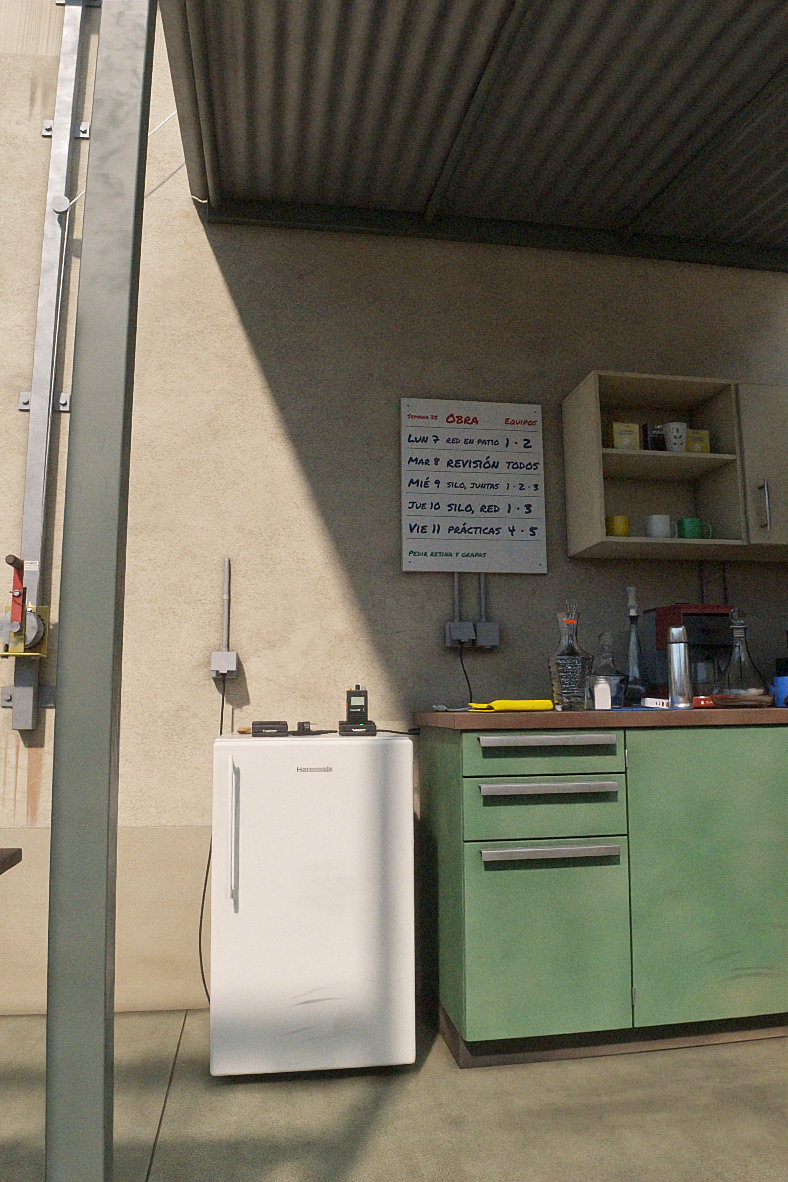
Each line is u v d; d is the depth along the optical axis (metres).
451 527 2.833
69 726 0.882
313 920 2.036
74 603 0.900
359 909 2.057
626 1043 2.159
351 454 2.836
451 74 2.173
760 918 2.193
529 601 2.861
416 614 2.794
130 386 0.976
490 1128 1.779
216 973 1.984
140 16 1.008
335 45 2.052
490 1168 1.616
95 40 2.906
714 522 2.856
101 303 0.950
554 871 2.125
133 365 0.994
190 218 2.866
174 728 2.625
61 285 2.660
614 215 2.951
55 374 2.712
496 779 2.136
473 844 2.104
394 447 2.863
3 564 2.613
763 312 3.167
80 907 0.858
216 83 2.209
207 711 2.648
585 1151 1.672
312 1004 2.008
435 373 2.923
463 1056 2.092
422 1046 2.233
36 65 2.859
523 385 2.968
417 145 2.524
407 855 2.093
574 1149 1.682
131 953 2.508
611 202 2.888
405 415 2.863
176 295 2.820
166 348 2.789
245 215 2.856
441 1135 1.751
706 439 2.821
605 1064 2.096
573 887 2.127
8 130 2.810
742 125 2.280
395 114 2.374
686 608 2.538
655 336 3.078
